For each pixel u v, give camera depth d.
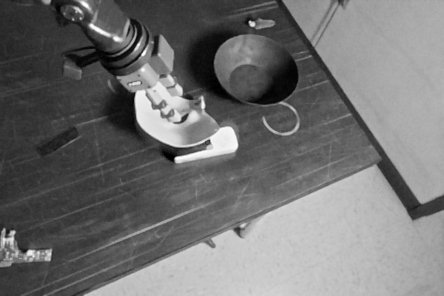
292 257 1.509
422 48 1.355
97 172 0.610
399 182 1.681
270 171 0.664
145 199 0.603
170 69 0.426
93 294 1.329
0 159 0.594
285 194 0.648
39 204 0.572
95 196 0.592
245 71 0.757
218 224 0.604
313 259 1.520
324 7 1.764
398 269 1.560
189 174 0.635
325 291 1.468
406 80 1.467
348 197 1.677
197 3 0.825
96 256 0.551
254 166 0.663
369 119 1.732
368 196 1.696
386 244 1.603
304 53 0.809
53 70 0.685
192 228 0.594
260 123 0.707
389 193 1.721
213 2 0.835
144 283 1.373
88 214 0.577
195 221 0.600
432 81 1.362
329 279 1.493
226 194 0.630
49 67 0.687
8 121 0.625
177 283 1.392
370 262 1.554
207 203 0.617
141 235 0.576
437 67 1.325
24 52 0.693
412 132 1.524
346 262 1.537
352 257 1.551
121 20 0.378
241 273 1.447
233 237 1.507
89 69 0.699
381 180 1.747
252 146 0.681
